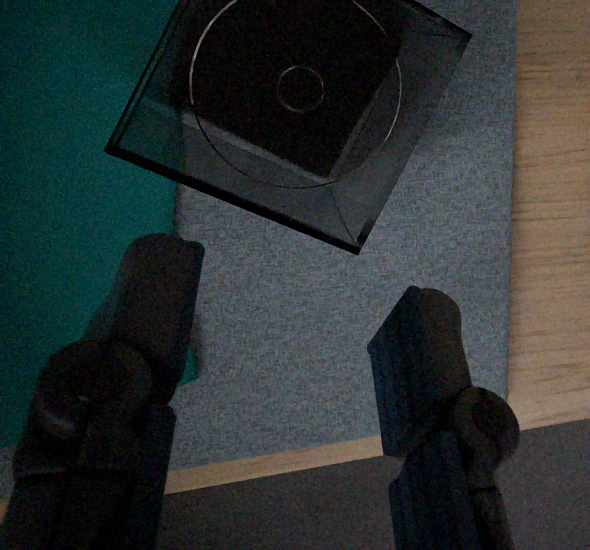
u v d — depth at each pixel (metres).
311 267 0.287
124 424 0.093
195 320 0.279
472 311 0.314
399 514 0.122
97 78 0.245
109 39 0.242
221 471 0.312
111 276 0.262
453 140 0.291
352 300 0.296
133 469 0.089
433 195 0.294
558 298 0.340
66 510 0.083
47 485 0.087
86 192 0.254
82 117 0.247
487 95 0.290
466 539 0.106
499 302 0.317
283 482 1.288
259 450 0.301
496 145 0.297
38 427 0.092
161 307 0.109
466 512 0.110
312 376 0.300
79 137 0.248
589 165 0.326
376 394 0.143
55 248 0.256
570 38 0.307
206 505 1.255
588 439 1.470
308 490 1.308
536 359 0.345
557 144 0.318
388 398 0.139
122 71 0.246
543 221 0.326
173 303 0.110
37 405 0.090
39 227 0.252
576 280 0.340
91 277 0.260
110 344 0.100
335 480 1.319
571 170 0.324
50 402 0.090
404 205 0.292
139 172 0.257
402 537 0.120
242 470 0.315
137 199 0.259
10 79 0.236
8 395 0.262
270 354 0.292
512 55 0.289
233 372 0.289
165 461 0.092
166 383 0.105
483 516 0.111
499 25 0.284
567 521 1.512
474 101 0.289
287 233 0.280
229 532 1.283
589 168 0.326
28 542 0.082
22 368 0.261
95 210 0.256
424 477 0.119
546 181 0.322
